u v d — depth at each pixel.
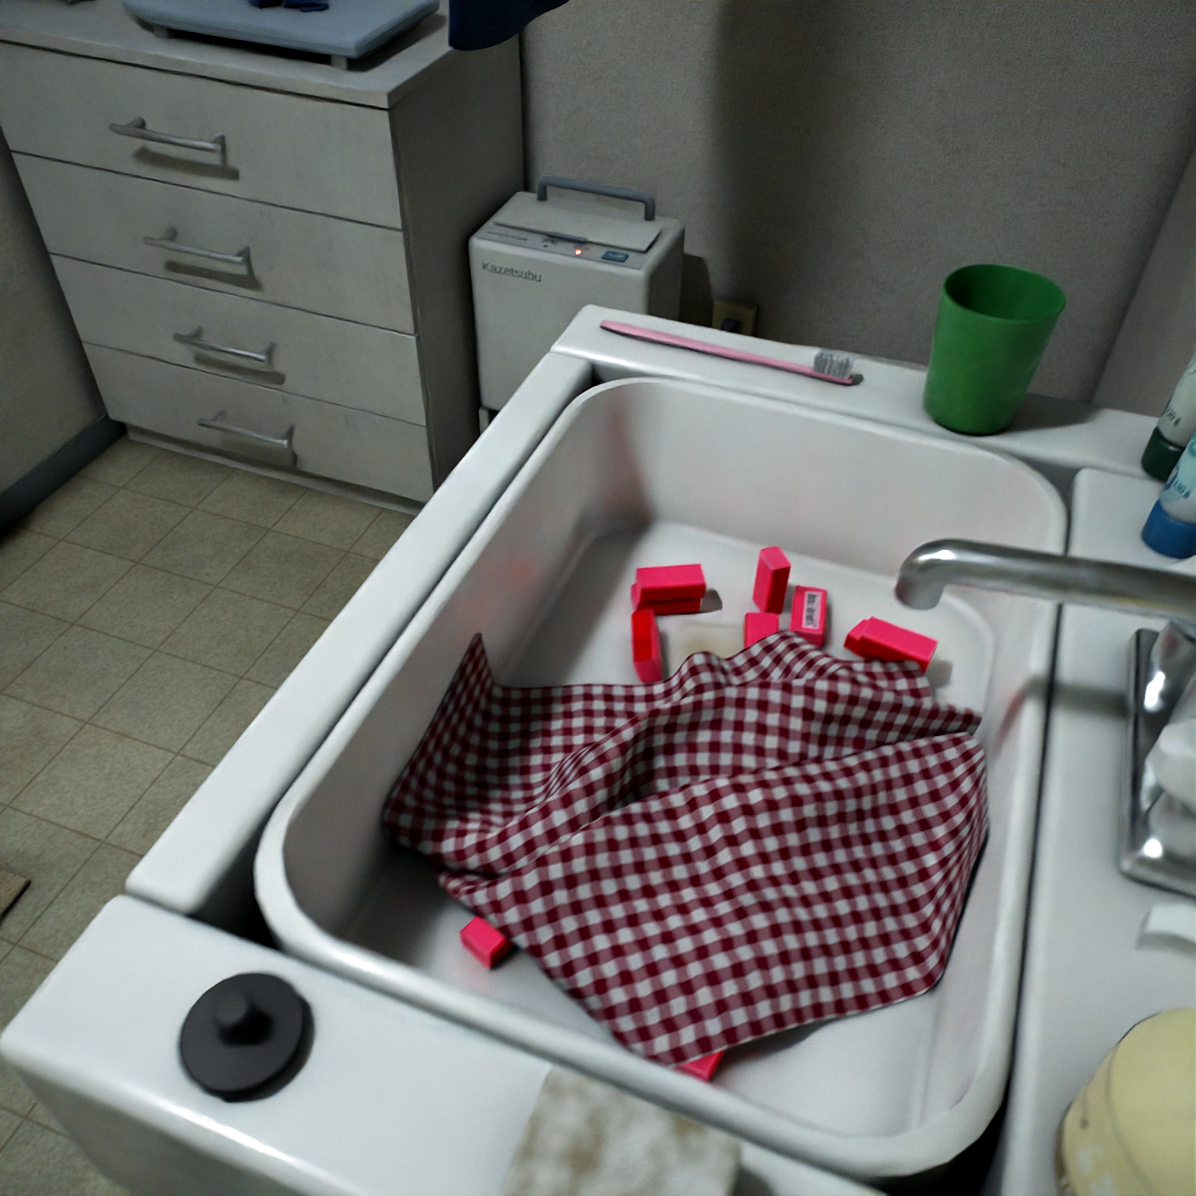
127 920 0.441
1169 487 0.595
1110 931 0.444
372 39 1.373
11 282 1.717
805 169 1.628
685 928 0.545
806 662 0.664
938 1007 0.541
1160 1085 0.321
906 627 0.743
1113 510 0.641
